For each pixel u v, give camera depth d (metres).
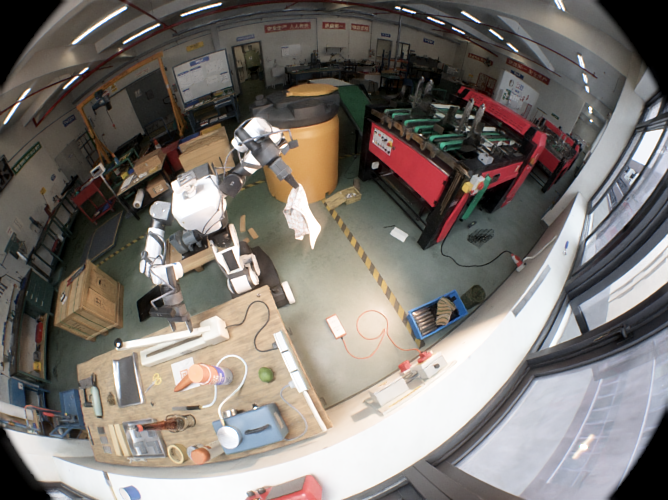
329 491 0.401
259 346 0.868
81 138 2.838
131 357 0.754
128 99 3.588
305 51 5.560
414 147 1.623
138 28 1.152
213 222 0.975
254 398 0.737
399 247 2.156
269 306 0.975
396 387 0.726
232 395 0.685
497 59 5.160
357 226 2.308
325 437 0.626
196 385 0.739
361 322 1.736
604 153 0.851
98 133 3.562
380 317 1.757
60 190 2.197
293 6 3.739
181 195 0.829
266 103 1.647
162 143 3.773
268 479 0.419
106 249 2.096
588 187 1.338
